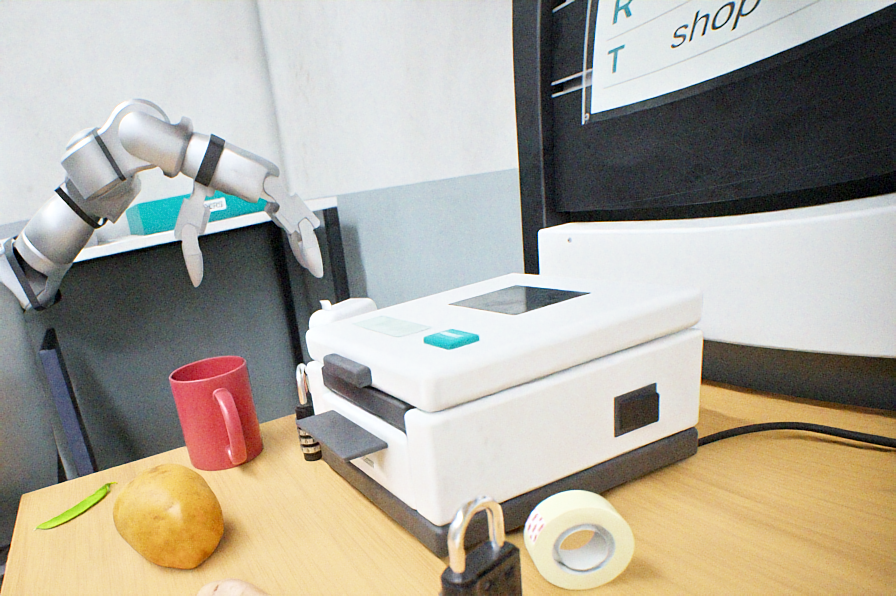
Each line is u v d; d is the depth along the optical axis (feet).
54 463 2.403
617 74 1.831
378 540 1.421
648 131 1.784
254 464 1.960
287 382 5.690
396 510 1.409
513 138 2.509
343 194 4.208
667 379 1.361
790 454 1.448
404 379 1.214
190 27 4.674
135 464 2.158
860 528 1.203
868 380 1.645
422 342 1.335
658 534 1.246
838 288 1.420
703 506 1.308
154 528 1.396
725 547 1.179
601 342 1.266
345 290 4.133
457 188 2.962
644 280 1.815
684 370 1.372
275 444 2.084
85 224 2.271
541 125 2.094
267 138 5.066
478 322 1.402
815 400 1.675
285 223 1.773
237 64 4.846
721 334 1.641
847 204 1.468
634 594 1.101
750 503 1.295
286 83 4.646
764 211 1.716
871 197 1.475
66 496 2.009
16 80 4.418
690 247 1.656
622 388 1.320
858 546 1.160
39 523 1.855
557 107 2.065
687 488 1.379
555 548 1.134
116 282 4.993
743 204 1.752
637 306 1.292
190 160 1.711
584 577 1.127
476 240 2.929
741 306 1.578
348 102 3.785
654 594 1.092
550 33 2.015
